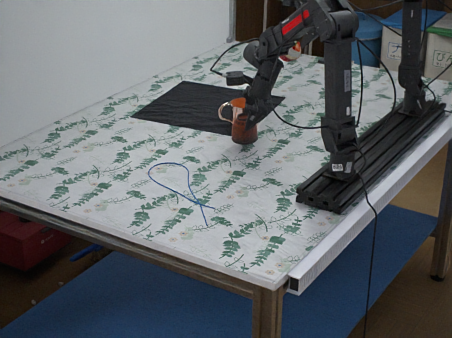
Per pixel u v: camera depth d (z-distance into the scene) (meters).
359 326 2.858
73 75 2.524
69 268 3.164
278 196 2.085
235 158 2.286
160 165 2.240
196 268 1.866
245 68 2.973
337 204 1.994
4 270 3.146
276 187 2.130
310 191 2.024
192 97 2.703
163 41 2.886
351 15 1.976
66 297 2.576
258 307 1.795
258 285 1.772
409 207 3.640
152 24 2.807
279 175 2.193
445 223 3.021
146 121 2.517
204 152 2.319
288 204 2.048
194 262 1.833
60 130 2.446
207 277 1.843
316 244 1.880
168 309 2.526
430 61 4.388
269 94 2.085
